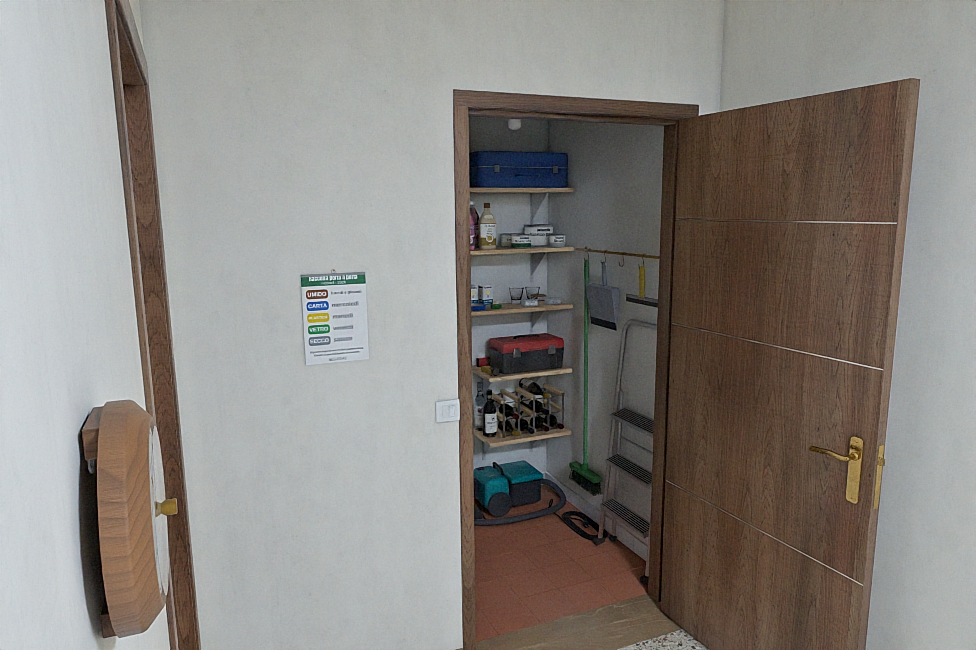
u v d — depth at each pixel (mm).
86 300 551
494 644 2800
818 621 2245
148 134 1799
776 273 2281
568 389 4058
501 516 3950
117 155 906
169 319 1901
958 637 2015
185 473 2139
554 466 4301
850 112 1991
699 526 2731
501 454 4259
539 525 3842
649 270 3245
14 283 336
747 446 2463
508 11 2325
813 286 2155
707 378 2619
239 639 2292
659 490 3012
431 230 2337
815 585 2244
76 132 573
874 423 2005
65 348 449
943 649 2060
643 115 2596
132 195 976
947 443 2000
